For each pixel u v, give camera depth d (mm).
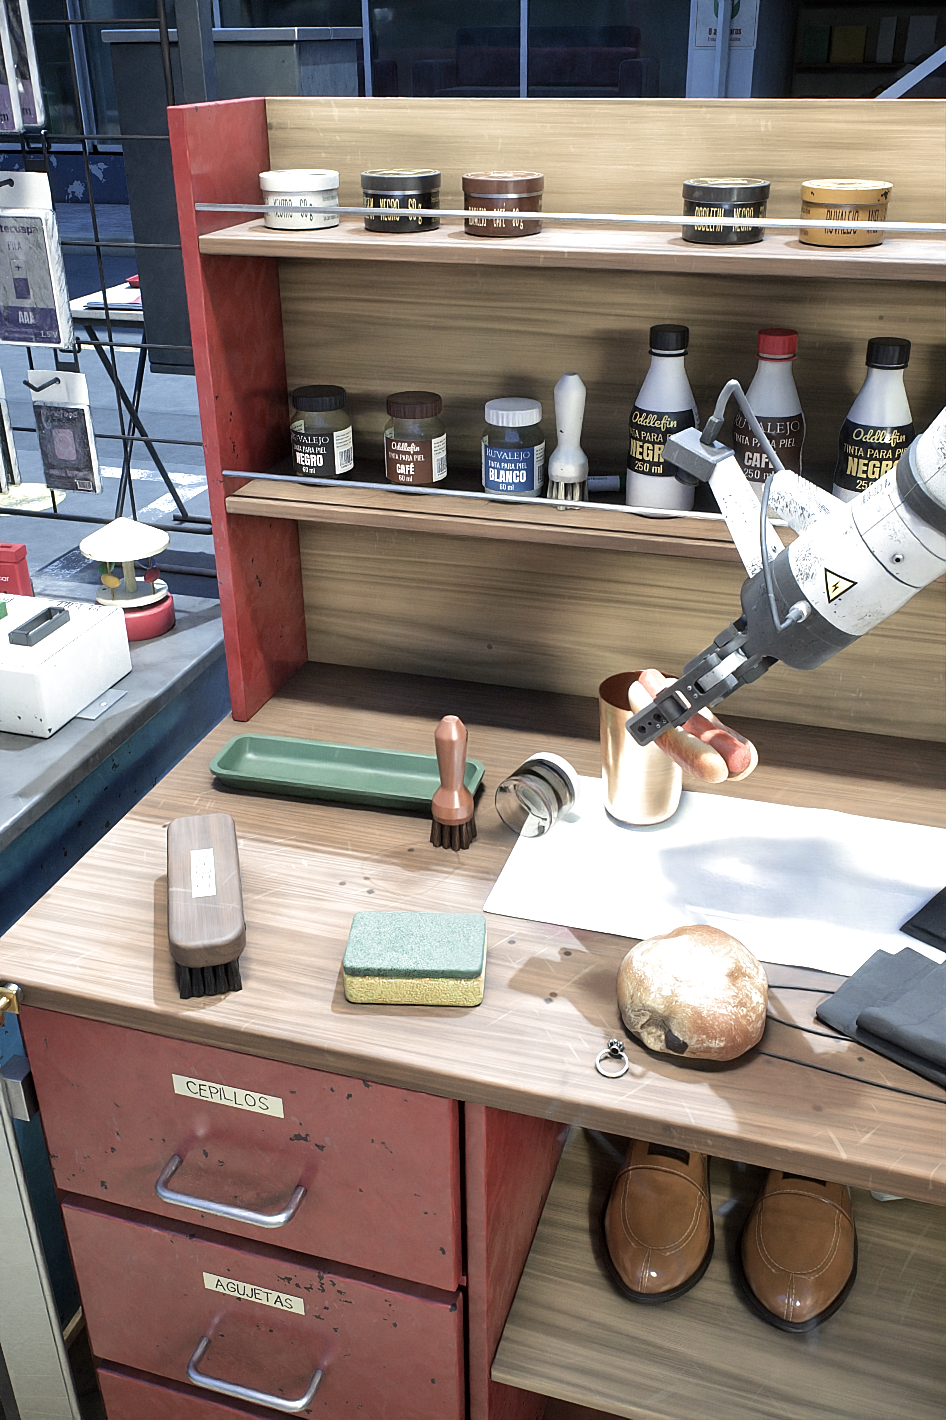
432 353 1190
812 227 918
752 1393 983
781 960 928
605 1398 980
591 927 965
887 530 776
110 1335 1100
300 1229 962
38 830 1135
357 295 1187
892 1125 791
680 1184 1096
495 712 1273
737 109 1027
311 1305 998
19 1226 1046
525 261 985
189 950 882
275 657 1302
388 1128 885
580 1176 1170
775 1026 870
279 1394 1064
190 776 1170
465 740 1024
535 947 948
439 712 1274
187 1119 944
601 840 1065
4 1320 1100
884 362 997
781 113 1019
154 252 1774
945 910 969
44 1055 961
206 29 1214
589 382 1159
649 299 1111
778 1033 864
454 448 1225
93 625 1246
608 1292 1062
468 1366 1062
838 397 1101
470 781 1142
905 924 960
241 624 1221
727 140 1039
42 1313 1094
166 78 1222
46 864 1154
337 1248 959
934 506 749
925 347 1063
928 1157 769
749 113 1025
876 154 1012
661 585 1224
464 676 1332
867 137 1008
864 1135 784
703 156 1049
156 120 1692
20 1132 1169
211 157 1061
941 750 1197
